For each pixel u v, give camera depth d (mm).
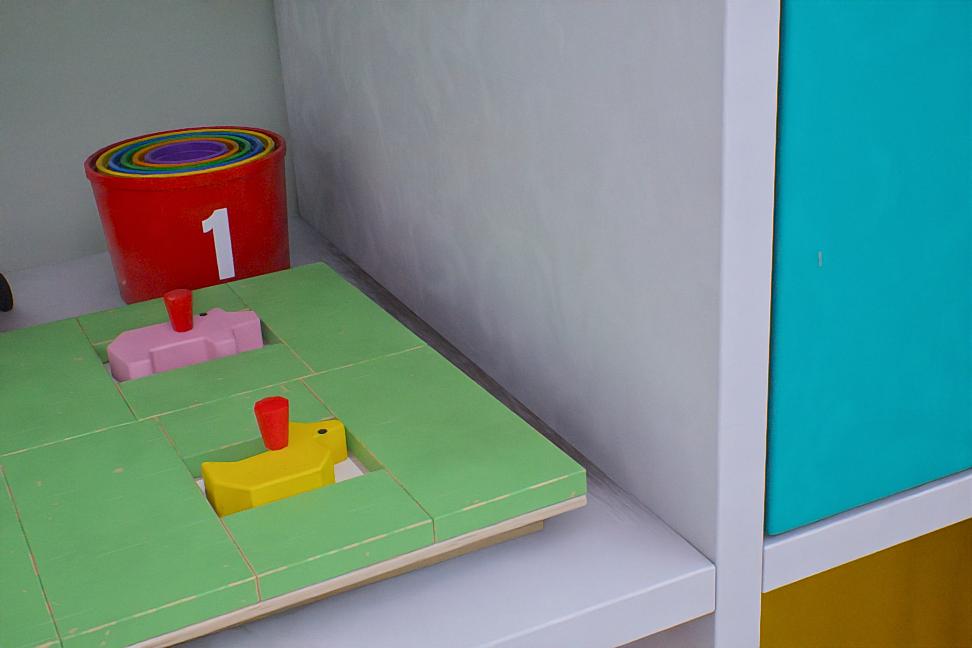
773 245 321
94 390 420
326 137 592
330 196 607
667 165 325
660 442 361
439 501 340
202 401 407
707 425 335
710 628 358
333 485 352
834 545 365
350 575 326
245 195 533
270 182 544
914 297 346
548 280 405
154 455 375
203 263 535
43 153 623
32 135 618
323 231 632
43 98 615
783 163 311
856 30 306
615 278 364
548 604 334
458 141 448
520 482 347
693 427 342
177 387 418
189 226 526
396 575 350
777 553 356
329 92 572
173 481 359
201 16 635
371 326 457
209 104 651
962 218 343
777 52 298
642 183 338
